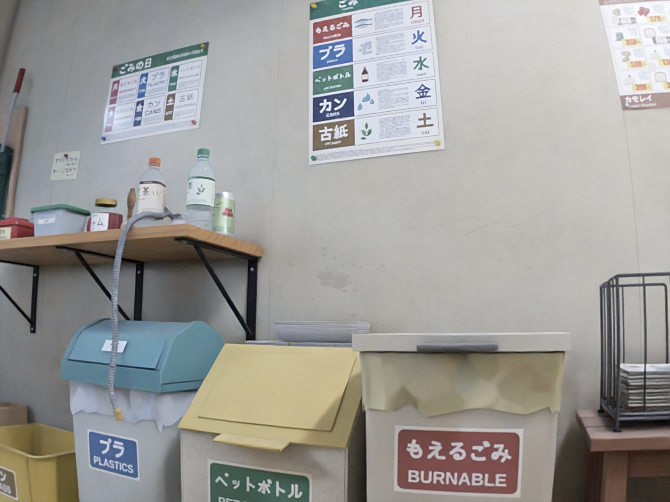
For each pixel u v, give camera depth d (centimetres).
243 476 95.3
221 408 102.0
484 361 78.8
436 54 135.6
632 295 111.6
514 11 129.8
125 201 165.8
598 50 120.8
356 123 140.9
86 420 119.5
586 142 119.6
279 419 96.6
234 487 95.6
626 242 113.6
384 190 135.8
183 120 161.6
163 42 170.5
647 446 75.8
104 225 133.0
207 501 97.3
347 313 134.9
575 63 122.6
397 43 140.0
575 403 112.9
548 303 118.3
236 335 144.9
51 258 155.2
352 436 91.7
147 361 114.1
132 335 121.2
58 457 127.8
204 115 159.2
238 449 96.4
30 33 202.5
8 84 202.2
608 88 119.0
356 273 135.5
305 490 90.8
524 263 121.4
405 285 130.7
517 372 77.1
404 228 132.7
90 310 165.3
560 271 118.2
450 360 80.5
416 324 128.4
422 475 80.3
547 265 119.5
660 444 75.0
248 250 138.0
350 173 139.7
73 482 131.8
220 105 157.6
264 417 97.8
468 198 128.1
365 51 143.0
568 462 111.3
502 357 77.9
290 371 106.6
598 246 115.8
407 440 81.8
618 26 119.4
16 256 151.8
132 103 170.9
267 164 148.8
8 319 180.7
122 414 109.8
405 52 138.8
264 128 150.8
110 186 169.2
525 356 76.8
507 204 124.6
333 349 109.6
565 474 111.1
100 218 133.0
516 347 76.9
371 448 83.7
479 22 132.8
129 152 168.2
